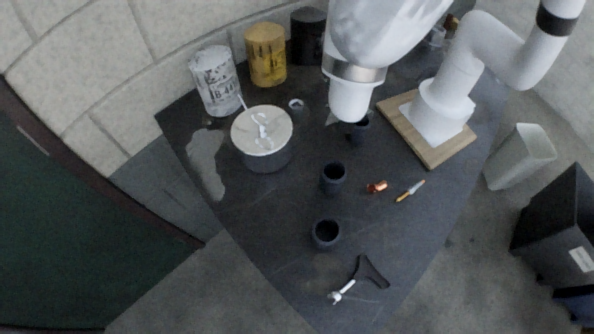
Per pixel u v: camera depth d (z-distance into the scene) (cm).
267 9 54.8
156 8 33.6
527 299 97.3
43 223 33.5
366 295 32.3
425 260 35.2
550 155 106.1
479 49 28.4
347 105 25.1
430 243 36.8
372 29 14.7
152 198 67.3
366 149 46.6
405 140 47.9
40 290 36.2
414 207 40.4
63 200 37.6
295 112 45.8
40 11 14.8
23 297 29.0
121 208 57.3
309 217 38.8
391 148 47.0
